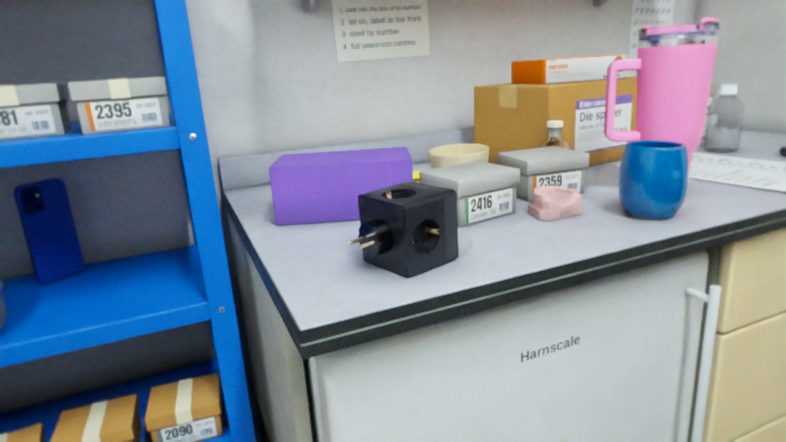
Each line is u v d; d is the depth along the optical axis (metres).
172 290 0.793
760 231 0.674
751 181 0.821
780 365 0.806
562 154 0.800
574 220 0.687
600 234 0.628
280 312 0.524
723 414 0.772
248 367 1.117
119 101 0.659
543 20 1.214
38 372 0.951
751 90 1.302
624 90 1.008
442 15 1.109
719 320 0.726
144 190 0.952
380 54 1.072
